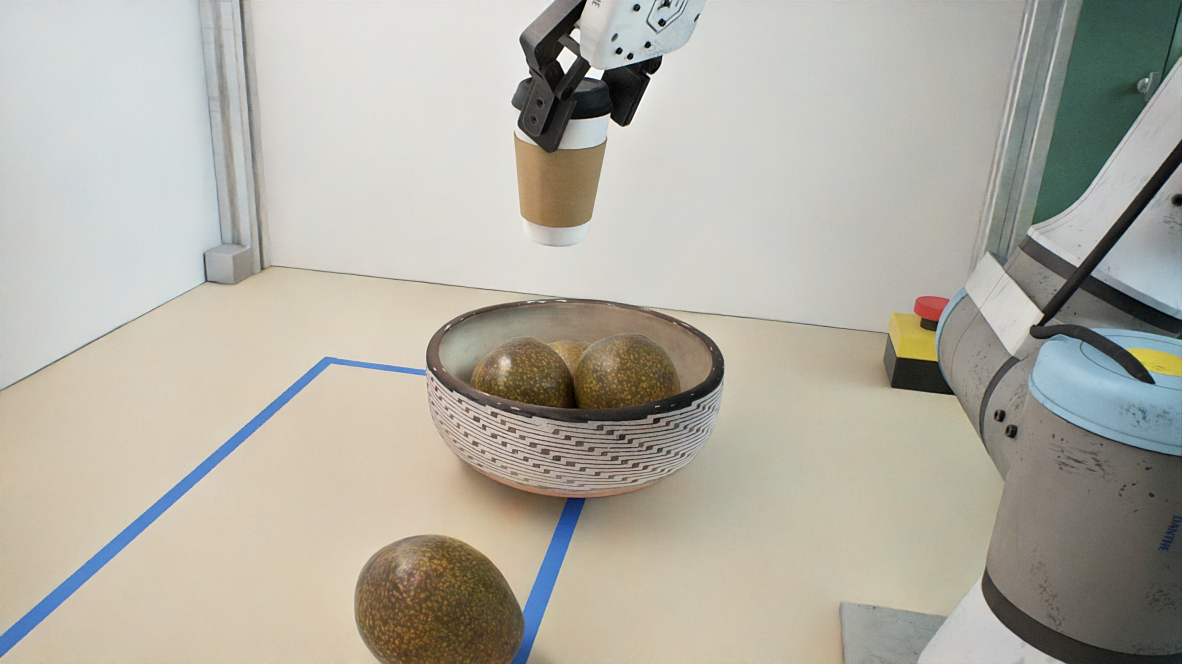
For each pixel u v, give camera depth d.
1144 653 0.376
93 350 0.862
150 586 0.546
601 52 0.506
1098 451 0.360
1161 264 0.446
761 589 0.571
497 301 1.042
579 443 0.583
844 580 0.584
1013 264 0.490
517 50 0.976
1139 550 0.361
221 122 1.028
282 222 1.101
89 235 0.860
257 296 1.020
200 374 0.824
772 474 0.705
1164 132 0.441
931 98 0.915
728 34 0.930
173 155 0.972
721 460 0.722
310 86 1.034
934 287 0.979
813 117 0.942
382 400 0.792
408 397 0.800
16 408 0.747
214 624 0.517
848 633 0.522
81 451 0.688
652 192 1.002
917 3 0.887
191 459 0.685
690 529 0.630
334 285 1.066
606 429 0.581
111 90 0.867
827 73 0.925
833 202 0.968
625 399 0.604
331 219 1.087
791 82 0.935
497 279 1.073
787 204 0.978
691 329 0.721
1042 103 0.861
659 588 0.567
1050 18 0.843
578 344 0.691
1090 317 0.452
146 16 0.904
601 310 0.771
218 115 1.025
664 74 0.956
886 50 0.907
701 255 1.016
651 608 0.549
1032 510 0.390
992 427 0.440
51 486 0.641
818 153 0.954
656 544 0.611
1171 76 0.450
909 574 0.593
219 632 0.511
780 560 0.601
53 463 0.670
